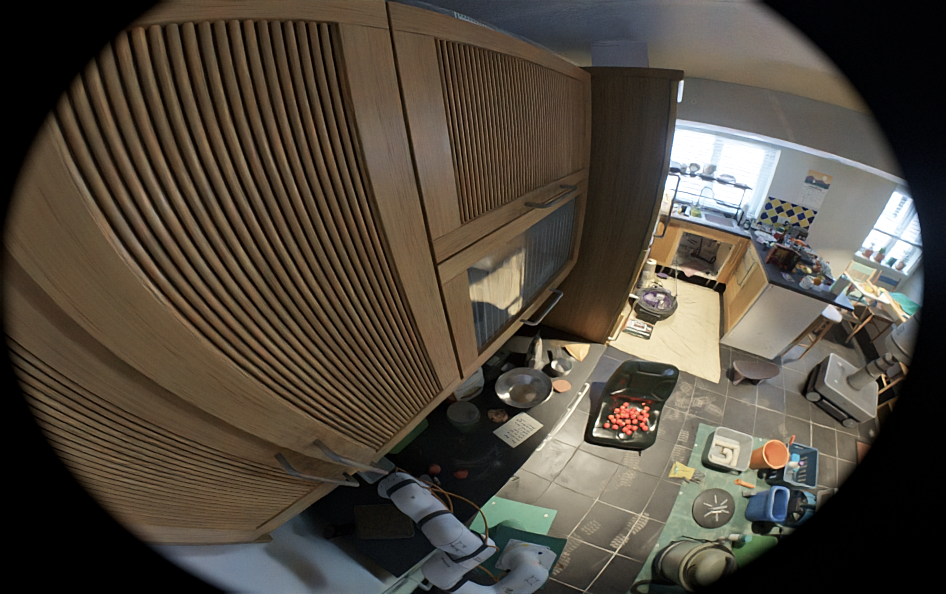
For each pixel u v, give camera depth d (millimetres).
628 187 676
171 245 114
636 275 839
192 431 149
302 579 227
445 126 252
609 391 1510
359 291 259
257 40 92
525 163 412
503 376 985
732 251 2203
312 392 243
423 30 167
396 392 374
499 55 256
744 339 1688
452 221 327
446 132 257
